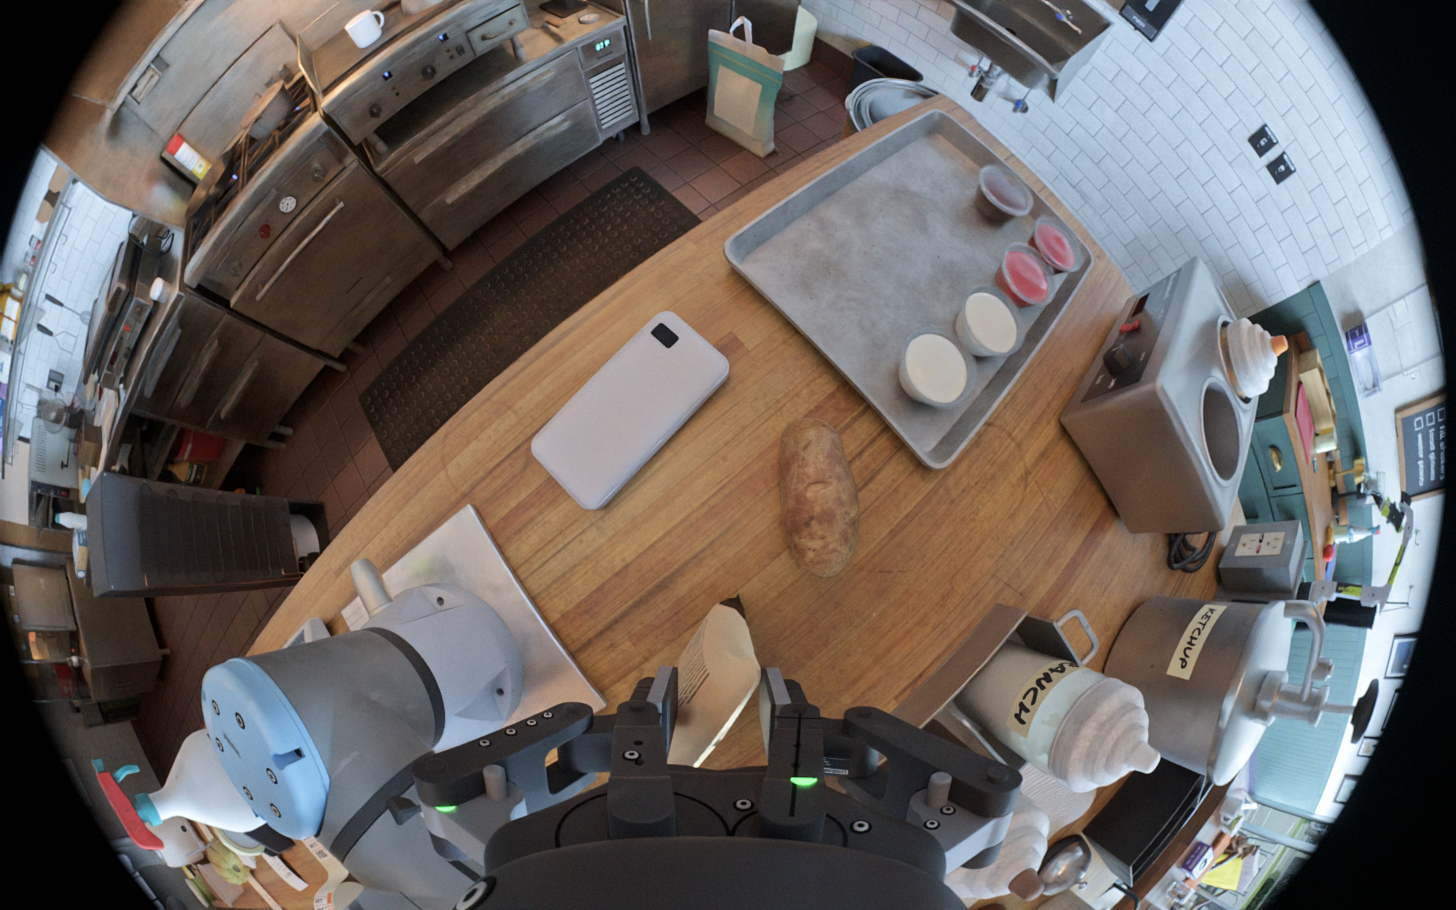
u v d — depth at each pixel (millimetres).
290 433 1388
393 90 746
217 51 377
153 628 1129
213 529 750
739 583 302
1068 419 300
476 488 313
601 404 301
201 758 133
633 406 300
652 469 316
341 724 119
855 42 1486
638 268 346
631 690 286
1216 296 215
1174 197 815
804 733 90
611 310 339
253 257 751
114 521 353
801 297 340
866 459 318
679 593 300
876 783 93
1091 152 1016
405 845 94
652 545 307
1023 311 341
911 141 374
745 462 317
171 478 1079
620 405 300
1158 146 751
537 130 1210
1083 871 185
